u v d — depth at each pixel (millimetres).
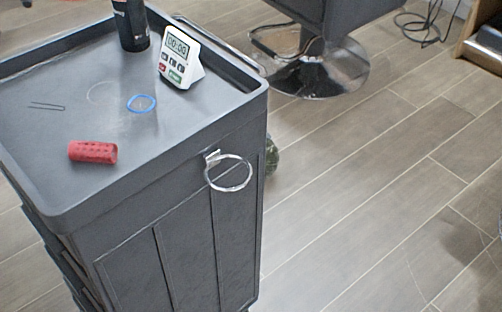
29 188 611
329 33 1702
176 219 791
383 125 1957
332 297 1431
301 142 1884
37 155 697
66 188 655
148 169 657
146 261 798
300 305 1412
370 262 1514
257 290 1277
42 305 1404
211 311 1127
